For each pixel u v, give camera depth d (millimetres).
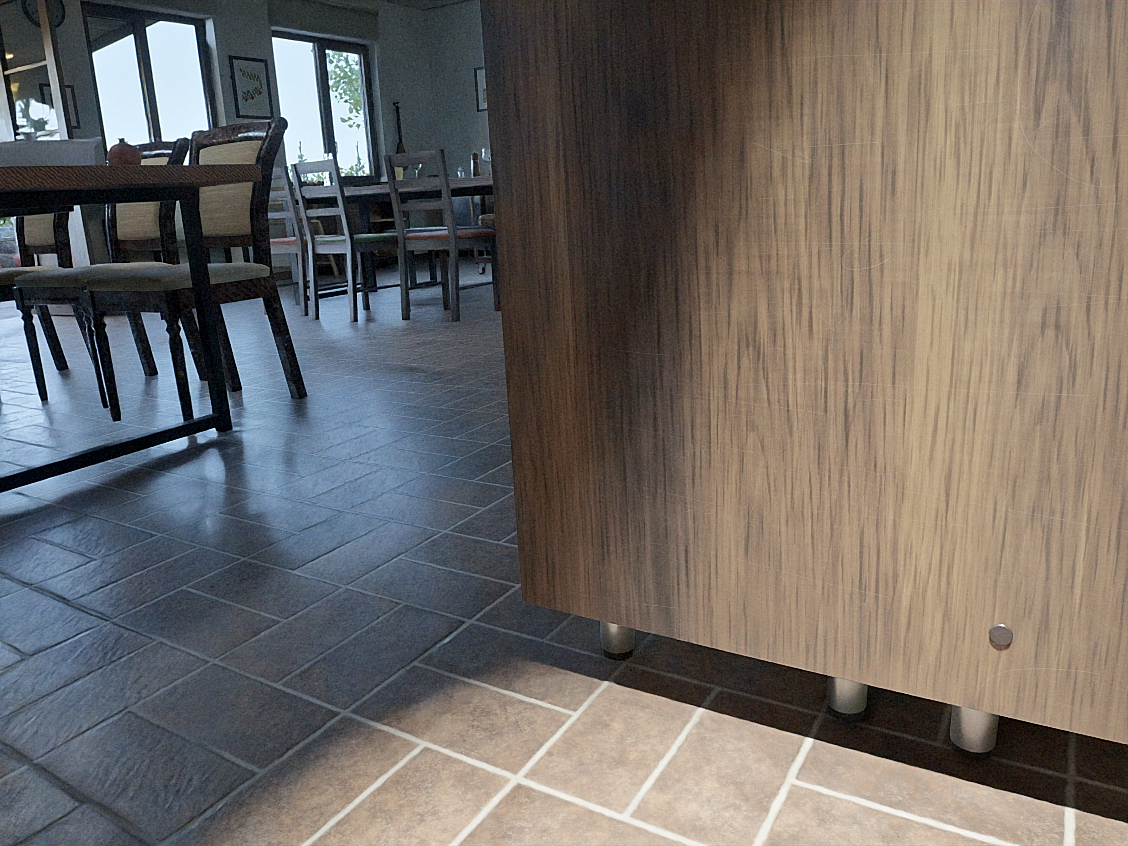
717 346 877
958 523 791
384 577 1440
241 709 1072
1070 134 667
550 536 1059
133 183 1956
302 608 1342
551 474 1033
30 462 2263
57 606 1388
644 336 919
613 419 966
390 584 1412
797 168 789
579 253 936
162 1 6692
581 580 1050
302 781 929
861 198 765
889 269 768
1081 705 771
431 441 2254
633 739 973
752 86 791
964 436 769
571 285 951
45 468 2029
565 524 1041
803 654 912
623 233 901
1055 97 666
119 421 2680
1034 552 761
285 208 5617
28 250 3495
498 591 1366
